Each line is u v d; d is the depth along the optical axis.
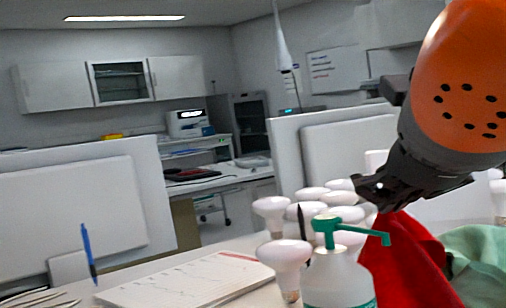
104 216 1.092
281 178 1.376
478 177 0.921
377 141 1.521
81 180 1.063
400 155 0.494
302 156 1.412
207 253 1.076
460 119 0.368
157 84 6.388
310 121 1.423
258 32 6.822
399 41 4.724
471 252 0.771
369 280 0.549
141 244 1.140
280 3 5.908
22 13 4.958
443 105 0.369
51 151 1.063
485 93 0.333
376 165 0.941
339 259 0.550
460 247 0.775
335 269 0.545
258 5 5.886
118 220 1.109
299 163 1.407
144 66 6.287
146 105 6.678
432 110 0.385
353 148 1.468
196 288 0.851
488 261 0.712
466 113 0.359
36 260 1.022
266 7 6.077
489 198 0.926
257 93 6.877
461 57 0.328
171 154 4.869
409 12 4.575
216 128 7.050
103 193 1.089
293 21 6.270
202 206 4.918
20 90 5.639
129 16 5.682
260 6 5.966
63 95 5.792
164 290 0.857
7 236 0.991
